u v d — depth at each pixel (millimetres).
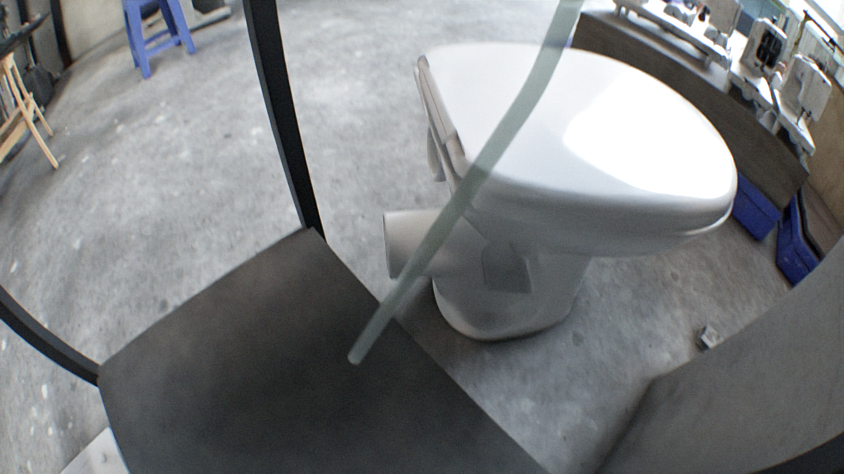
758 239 839
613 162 282
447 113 304
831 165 699
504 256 571
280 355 370
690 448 299
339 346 384
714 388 348
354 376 365
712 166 308
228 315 392
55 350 235
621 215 264
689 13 1031
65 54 1555
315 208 460
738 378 305
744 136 747
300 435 321
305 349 378
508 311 633
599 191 258
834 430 80
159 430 295
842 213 702
